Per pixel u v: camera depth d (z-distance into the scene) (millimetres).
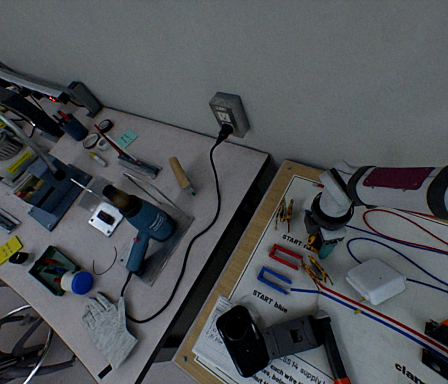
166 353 780
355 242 589
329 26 388
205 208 777
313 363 500
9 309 1805
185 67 661
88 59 888
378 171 314
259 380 511
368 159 606
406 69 384
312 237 592
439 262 521
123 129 1077
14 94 1022
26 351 1482
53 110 1347
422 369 460
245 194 762
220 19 479
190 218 769
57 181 922
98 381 624
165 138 976
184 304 669
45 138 1234
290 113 610
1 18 993
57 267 781
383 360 473
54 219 924
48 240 899
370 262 527
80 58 913
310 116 585
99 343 653
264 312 573
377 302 461
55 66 1104
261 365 502
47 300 778
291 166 734
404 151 524
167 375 1319
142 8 553
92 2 627
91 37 757
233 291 614
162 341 637
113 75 899
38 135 1266
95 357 652
